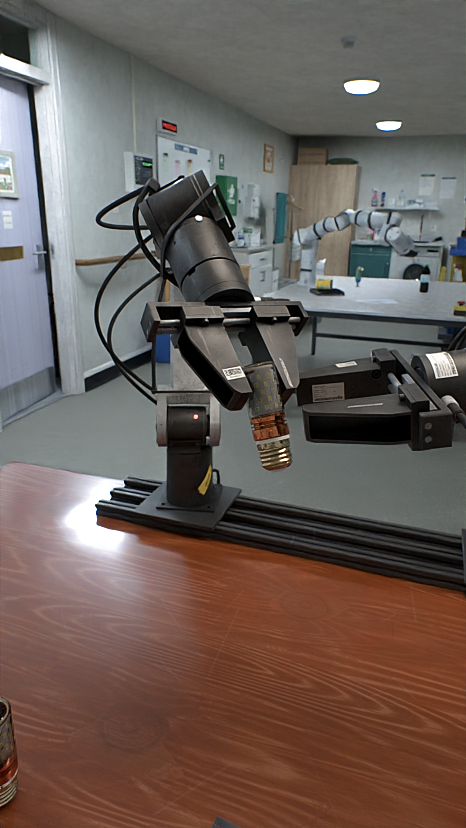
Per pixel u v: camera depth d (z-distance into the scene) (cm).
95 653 61.6
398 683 58.6
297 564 77.6
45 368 404.3
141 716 54.1
